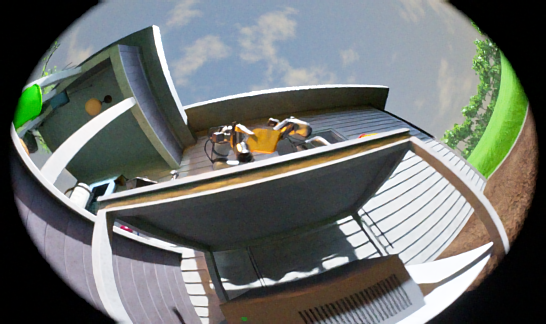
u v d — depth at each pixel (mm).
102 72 745
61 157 225
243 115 2227
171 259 634
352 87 2317
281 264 706
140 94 938
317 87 2173
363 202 679
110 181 1379
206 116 2056
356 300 131
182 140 1799
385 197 1014
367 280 169
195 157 1645
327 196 531
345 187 522
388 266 184
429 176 1093
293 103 2302
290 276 629
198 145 1855
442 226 643
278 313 129
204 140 1942
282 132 703
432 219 733
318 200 533
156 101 1253
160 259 546
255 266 702
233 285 578
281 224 635
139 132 1494
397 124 1972
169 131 1489
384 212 908
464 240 339
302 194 454
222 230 523
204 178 289
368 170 482
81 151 1214
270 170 308
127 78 710
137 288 226
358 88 2359
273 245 827
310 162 317
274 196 414
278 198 429
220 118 2150
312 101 2359
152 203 249
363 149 337
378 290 138
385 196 1022
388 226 806
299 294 172
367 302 118
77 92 700
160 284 373
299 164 315
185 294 447
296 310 133
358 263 301
